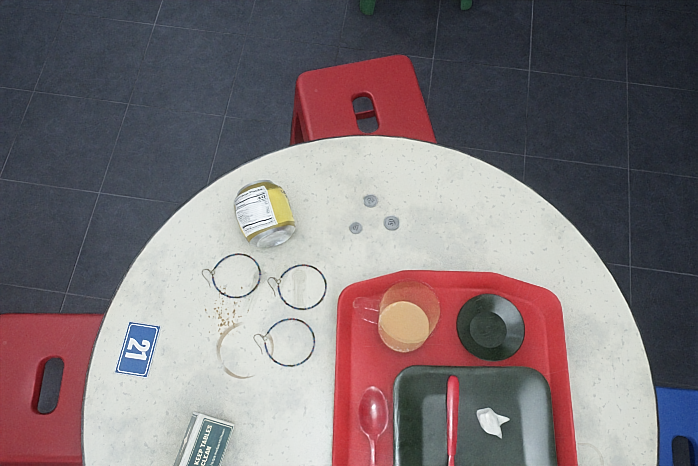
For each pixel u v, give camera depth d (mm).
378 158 904
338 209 874
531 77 1839
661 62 1858
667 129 1774
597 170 1726
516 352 796
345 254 850
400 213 872
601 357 798
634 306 1584
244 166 899
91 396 781
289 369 793
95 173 1723
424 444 747
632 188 1706
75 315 1119
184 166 1731
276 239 846
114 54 1870
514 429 754
